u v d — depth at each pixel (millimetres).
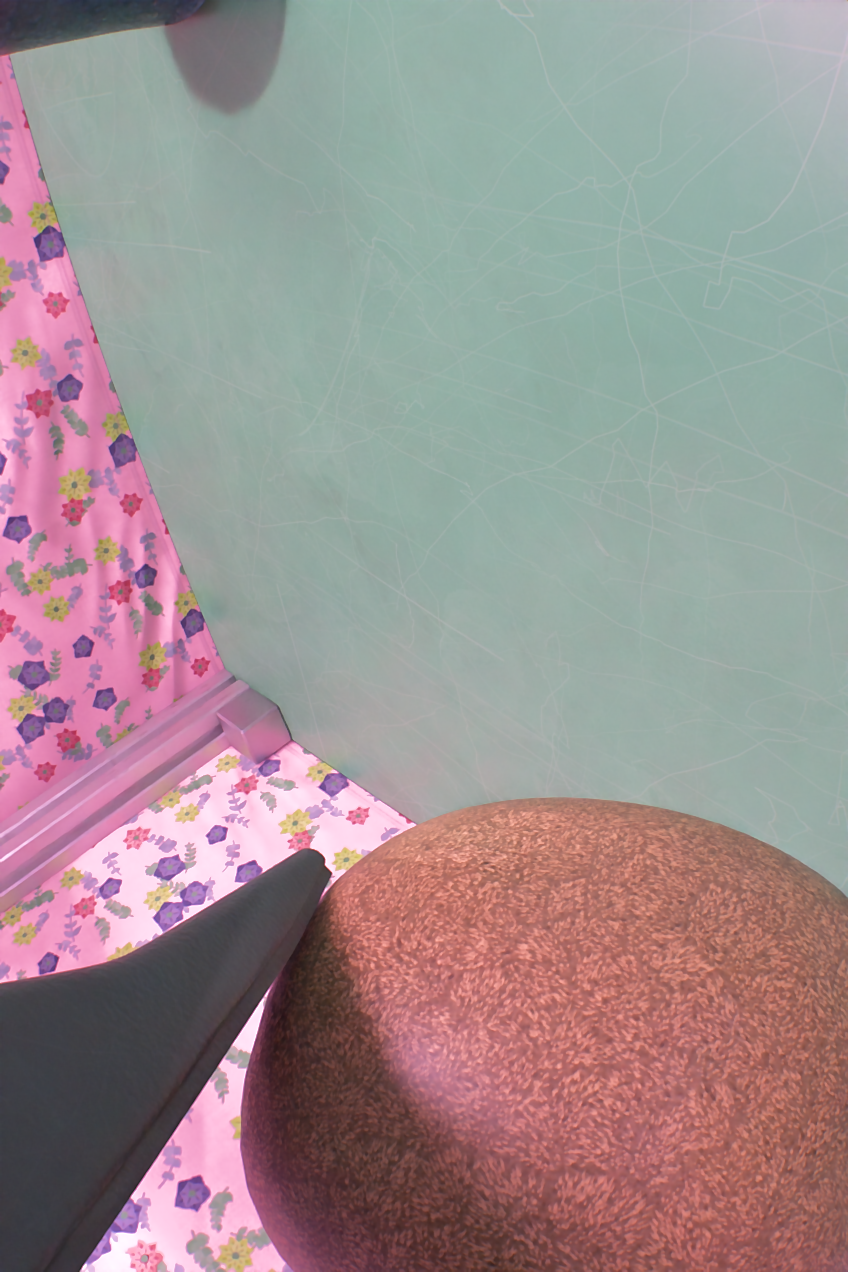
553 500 240
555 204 179
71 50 289
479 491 264
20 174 370
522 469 243
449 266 216
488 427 243
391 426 279
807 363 155
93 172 336
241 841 492
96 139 317
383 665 390
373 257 236
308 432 323
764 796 239
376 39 183
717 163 143
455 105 180
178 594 548
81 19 181
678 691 244
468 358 232
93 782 508
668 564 219
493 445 246
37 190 381
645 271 172
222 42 223
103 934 441
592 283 185
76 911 460
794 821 234
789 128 127
